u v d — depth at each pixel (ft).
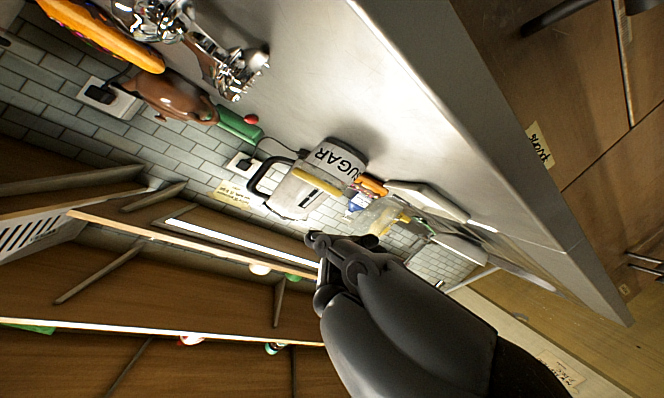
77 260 1.596
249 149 1.858
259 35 0.303
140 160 1.640
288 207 1.340
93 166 1.564
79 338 2.031
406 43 0.202
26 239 1.201
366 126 0.423
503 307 3.325
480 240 1.207
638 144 0.611
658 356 2.126
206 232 1.405
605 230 0.815
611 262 1.016
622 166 0.637
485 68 0.241
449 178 0.461
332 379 3.069
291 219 1.415
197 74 0.820
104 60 1.326
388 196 1.374
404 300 0.177
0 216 0.819
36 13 1.169
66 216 1.340
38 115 1.365
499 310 3.336
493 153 0.304
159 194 1.483
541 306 3.010
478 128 0.275
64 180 1.102
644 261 1.212
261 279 2.514
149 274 1.815
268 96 0.590
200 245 1.330
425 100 0.248
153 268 1.899
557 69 0.393
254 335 1.777
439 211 0.834
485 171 0.341
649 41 0.441
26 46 1.232
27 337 1.854
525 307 3.131
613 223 0.810
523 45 0.348
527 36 0.337
